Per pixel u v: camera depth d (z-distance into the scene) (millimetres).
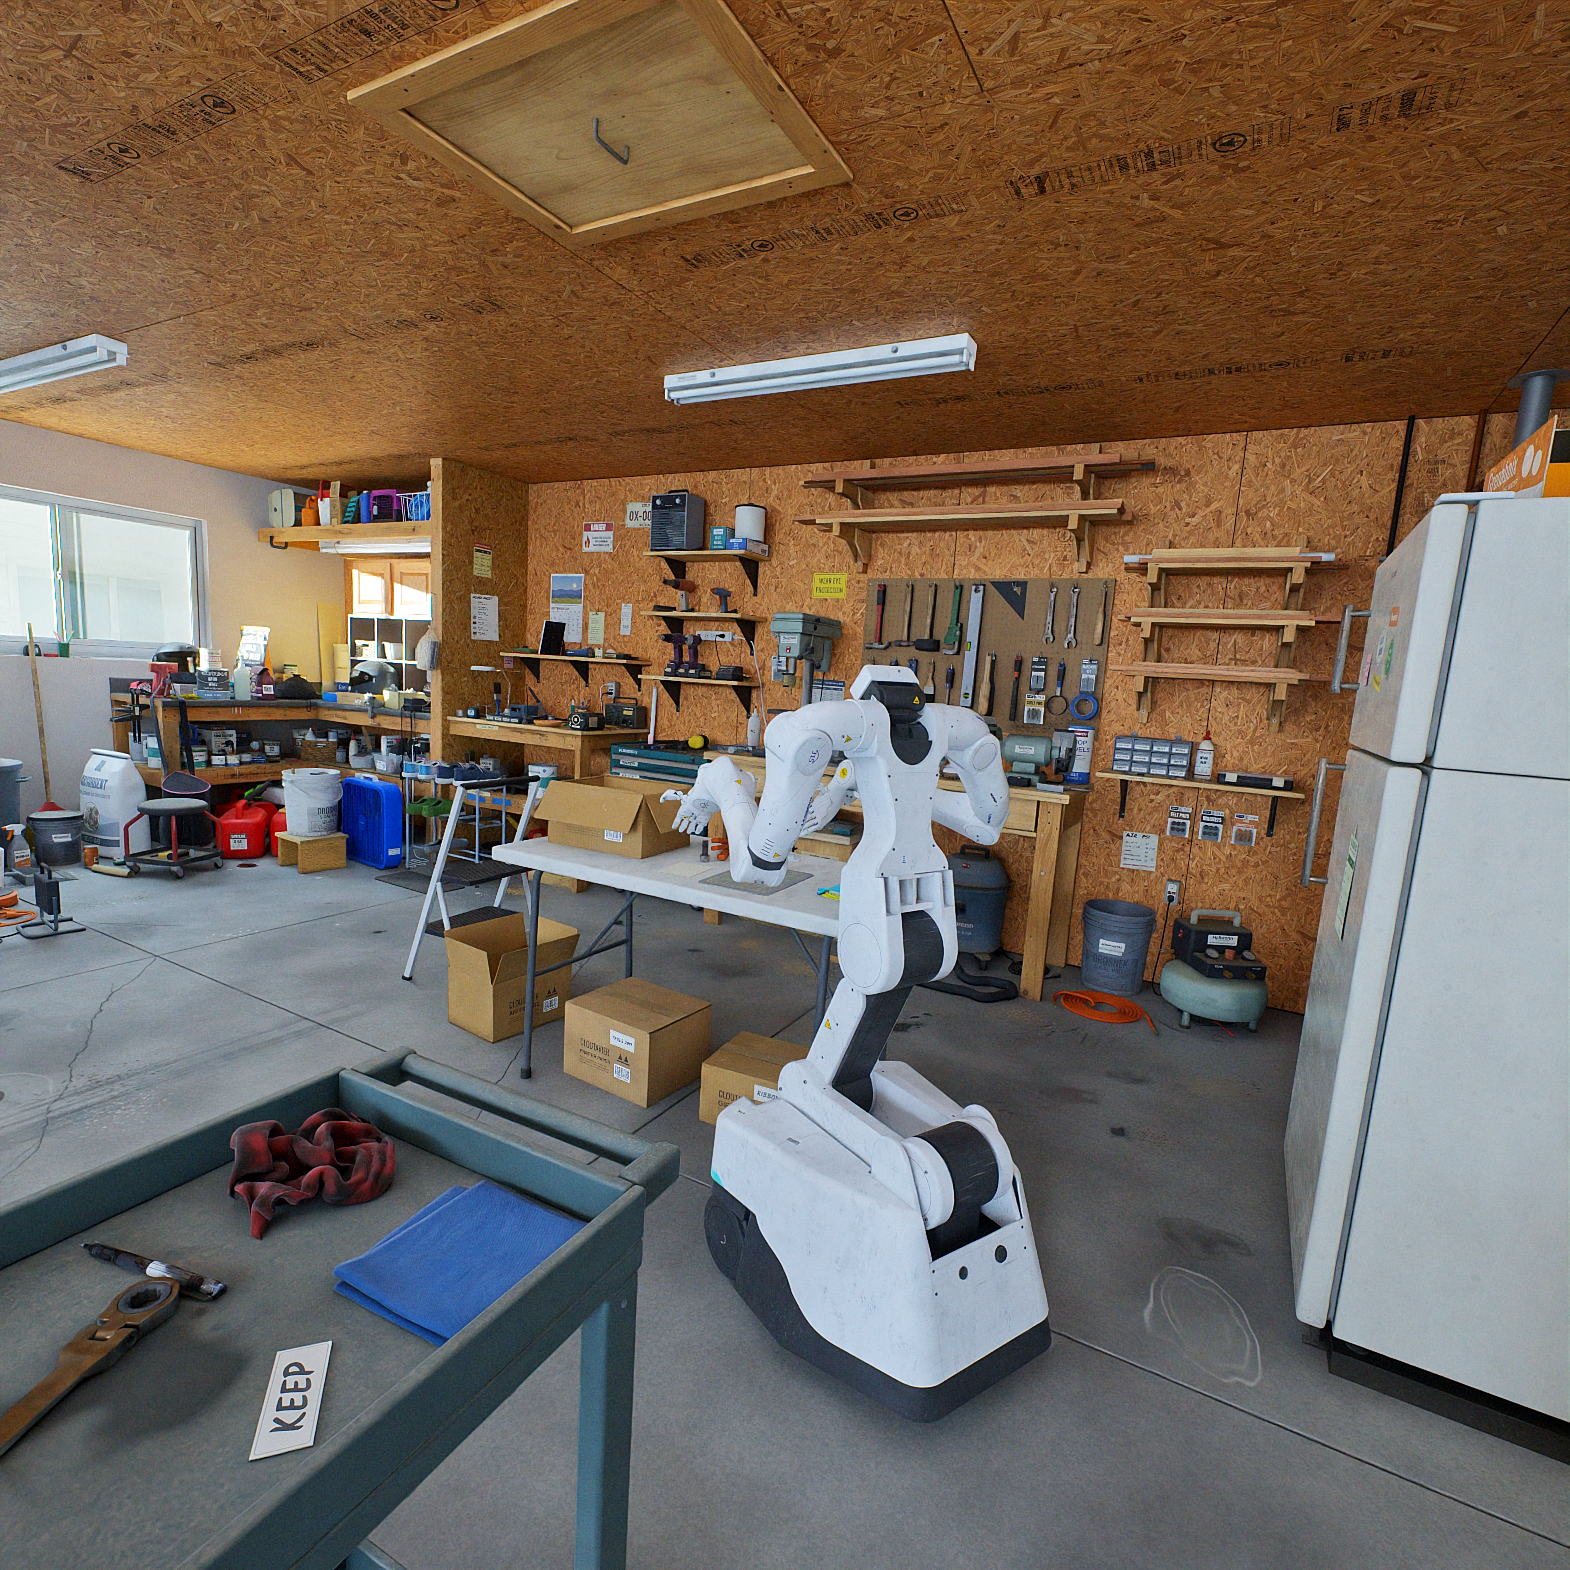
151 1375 593
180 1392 581
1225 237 2051
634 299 2608
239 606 5831
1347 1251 1626
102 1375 591
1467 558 1450
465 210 2150
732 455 4415
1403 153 1704
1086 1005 3555
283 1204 773
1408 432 3195
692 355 3042
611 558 5182
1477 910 1474
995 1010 3435
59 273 2691
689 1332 1667
